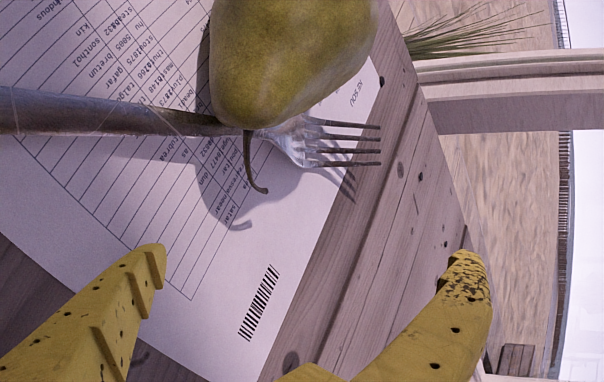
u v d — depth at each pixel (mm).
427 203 366
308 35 134
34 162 108
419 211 350
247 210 183
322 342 234
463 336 72
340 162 230
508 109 475
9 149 101
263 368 190
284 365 203
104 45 126
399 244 316
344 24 139
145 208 141
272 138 177
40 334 73
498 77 485
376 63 286
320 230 228
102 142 127
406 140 328
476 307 79
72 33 115
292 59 136
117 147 132
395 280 311
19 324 102
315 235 224
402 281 322
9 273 101
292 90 140
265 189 170
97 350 77
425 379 63
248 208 183
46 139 111
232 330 174
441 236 399
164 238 148
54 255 113
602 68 409
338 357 246
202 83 162
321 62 143
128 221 135
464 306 79
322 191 230
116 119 125
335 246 241
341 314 248
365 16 145
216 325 167
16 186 103
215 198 168
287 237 205
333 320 242
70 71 116
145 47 139
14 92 99
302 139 207
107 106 122
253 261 186
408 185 330
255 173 187
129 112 128
